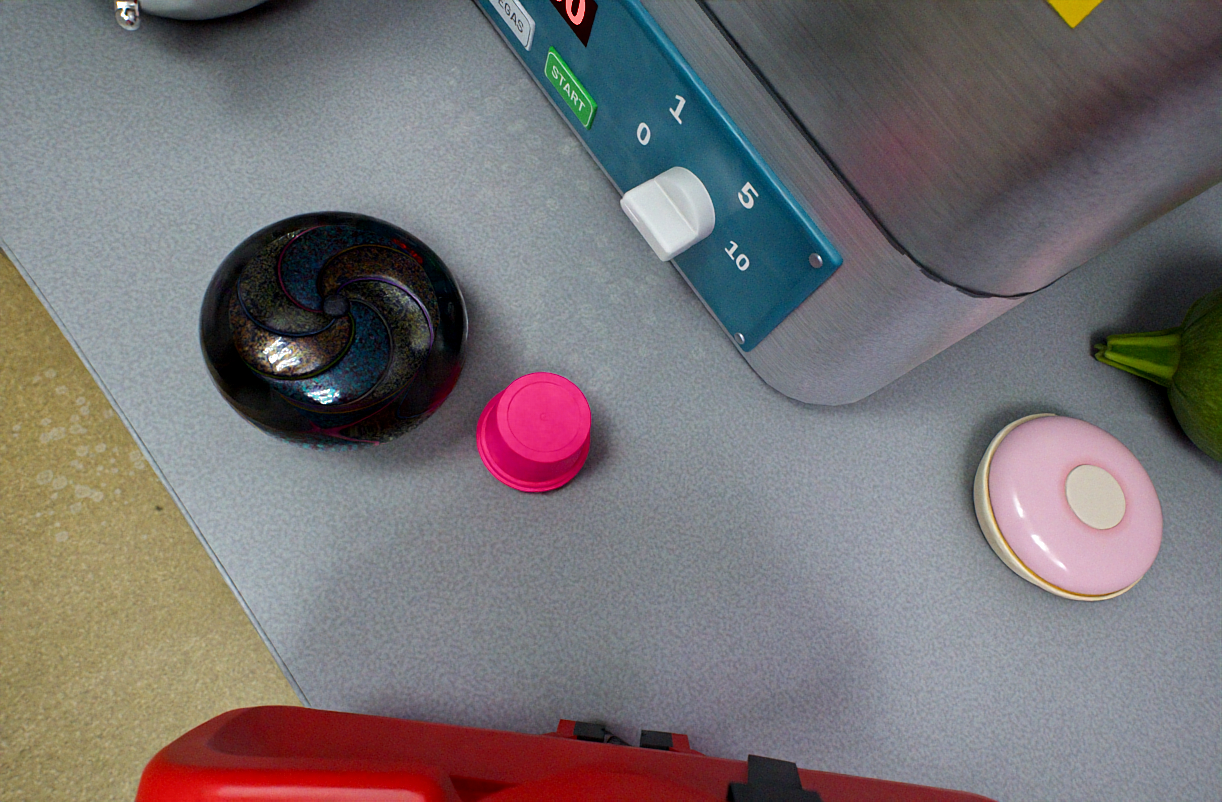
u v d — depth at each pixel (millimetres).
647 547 311
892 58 205
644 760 210
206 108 327
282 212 321
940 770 310
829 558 326
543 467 286
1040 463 327
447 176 342
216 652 1078
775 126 248
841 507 335
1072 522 321
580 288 340
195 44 335
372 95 346
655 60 271
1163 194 189
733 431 335
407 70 354
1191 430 358
